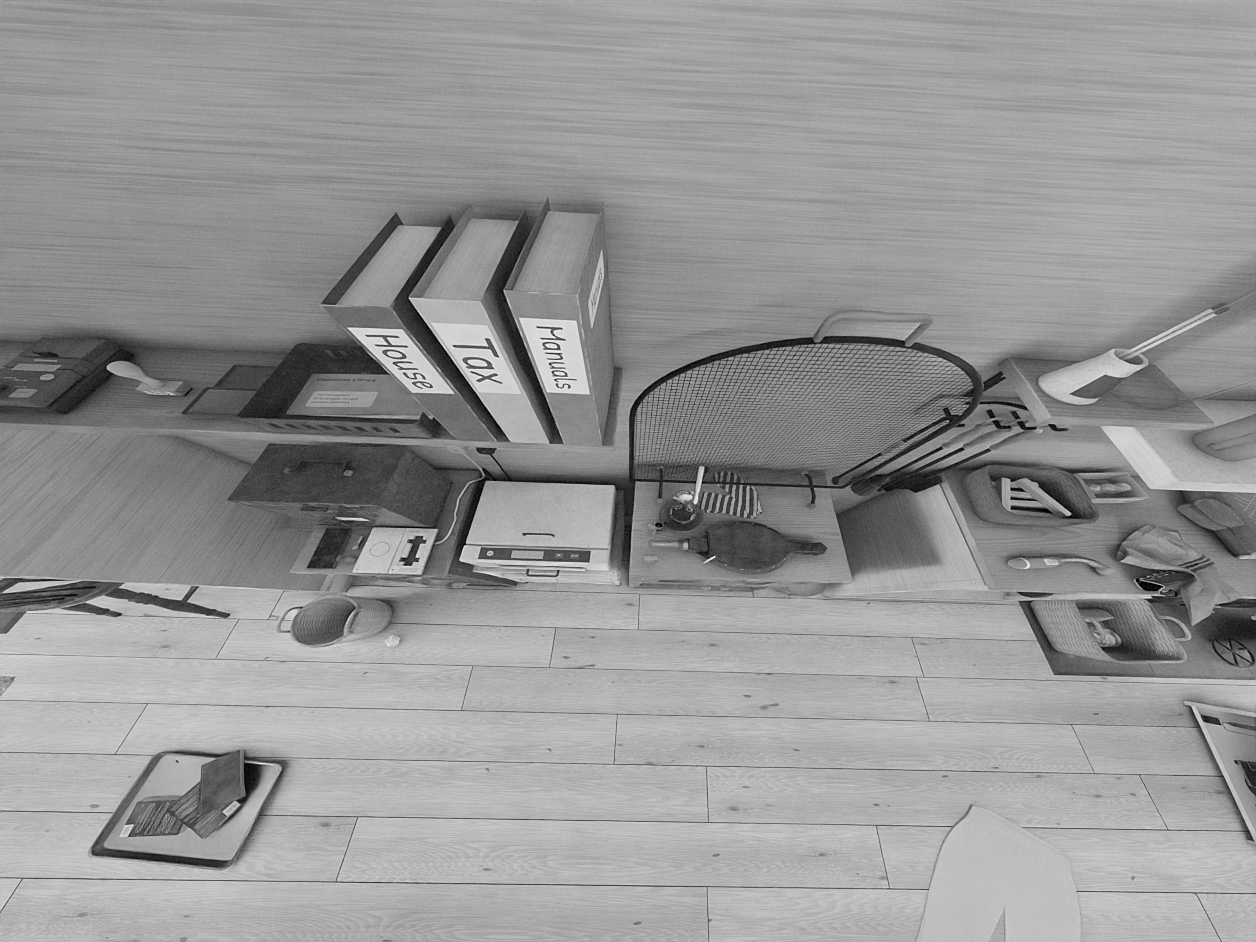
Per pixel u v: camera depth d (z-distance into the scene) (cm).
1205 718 141.5
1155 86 29.0
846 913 113.1
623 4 25.8
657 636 153.3
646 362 63.5
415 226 39.5
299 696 137.4
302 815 120.4
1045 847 122.2
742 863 118.1
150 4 26.4
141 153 35.4
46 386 52.7
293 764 127.0
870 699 144.0
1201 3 25.1
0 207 40.8
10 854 113.0
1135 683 150.6
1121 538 94.8
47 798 120.1
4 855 112.9
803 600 163.5
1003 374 63.2
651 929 109.8
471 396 46.0
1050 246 41.7
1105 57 27.6
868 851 120.7
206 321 56.9
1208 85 28.9
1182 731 142.2
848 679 147.4
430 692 139.7
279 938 106.2
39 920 106.3
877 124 31.8
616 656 148.7
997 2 25.3
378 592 158.5
